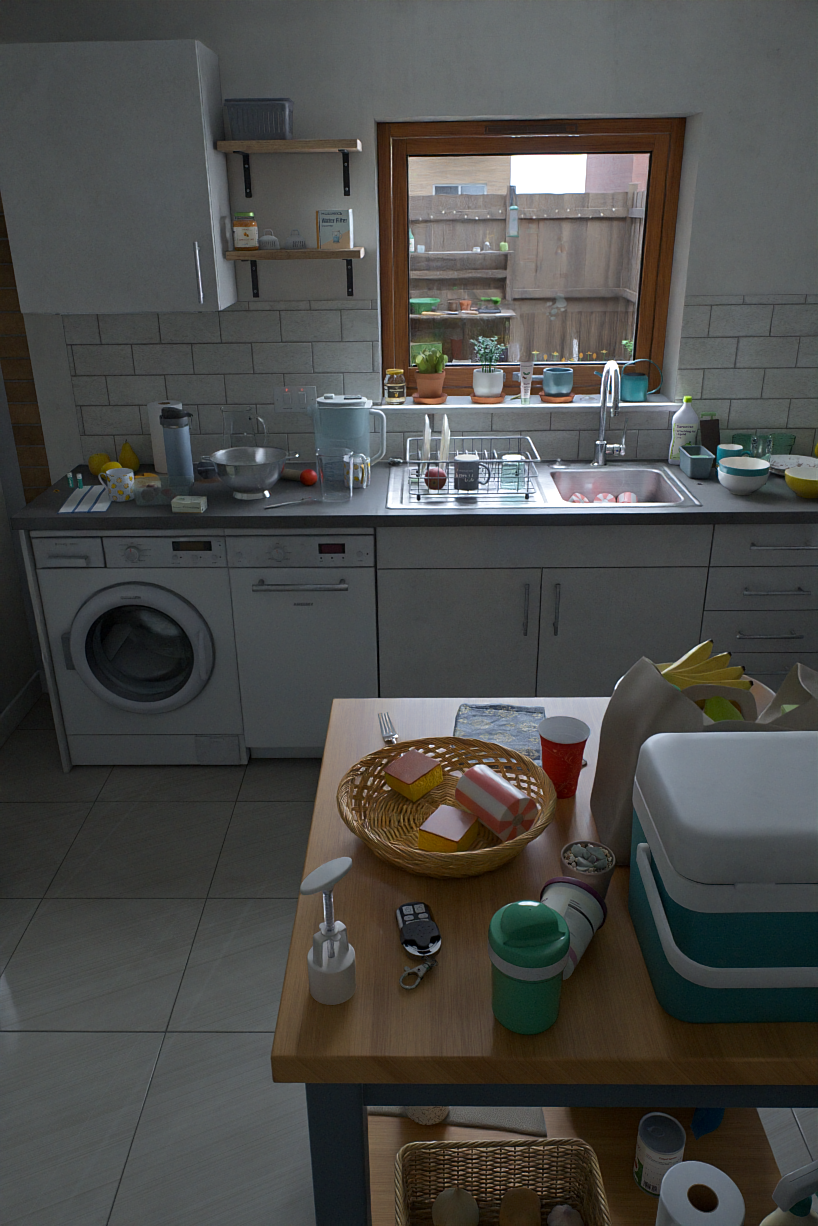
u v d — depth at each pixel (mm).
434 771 1409
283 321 3104
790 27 2756
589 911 1119
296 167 2926
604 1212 1387
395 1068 1012
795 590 2844
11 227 2717
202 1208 1778
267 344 3135
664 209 3136
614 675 2969
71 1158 1876
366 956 1143
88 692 3052
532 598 2868
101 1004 2236
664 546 2794
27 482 3347
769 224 2970
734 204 2948
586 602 2870
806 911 970
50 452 3302
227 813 2930
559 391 3196
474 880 1268
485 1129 1645
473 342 3165
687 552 2800
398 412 3188
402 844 1310
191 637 2916
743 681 1514
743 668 1540
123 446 3170
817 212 2954
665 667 1663
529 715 1656
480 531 2784
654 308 3277
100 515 2757
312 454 3282
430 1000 1079
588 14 2751
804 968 927
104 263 2752
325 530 2780
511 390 3378
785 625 2890
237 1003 2233
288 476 3064
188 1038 2141
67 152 2636
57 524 2754
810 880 955
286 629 2909
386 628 2916
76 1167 1858
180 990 2272
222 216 2848
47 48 2535
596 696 3000
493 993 1032
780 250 3000
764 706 1570
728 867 949
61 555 2858
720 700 1476
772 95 2827
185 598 2913
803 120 2852
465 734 1596
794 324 3083
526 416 3217
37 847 2788
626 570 2826
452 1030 1039
